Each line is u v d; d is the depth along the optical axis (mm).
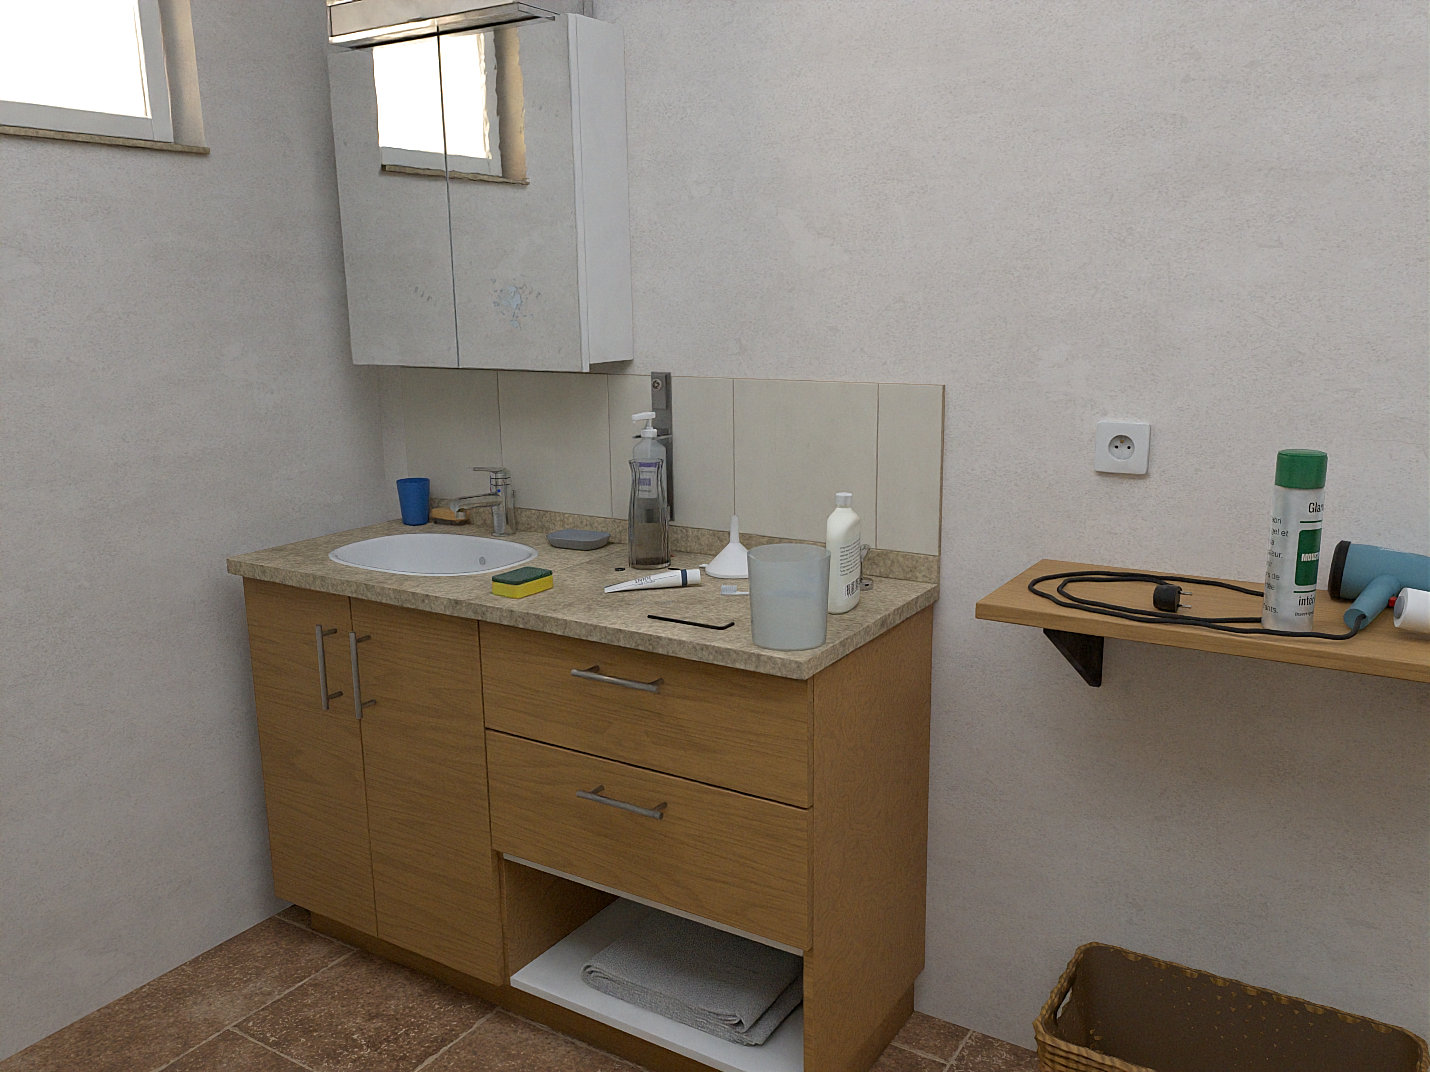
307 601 2284
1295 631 1523
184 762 2428
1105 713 1959
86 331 2168
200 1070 2137
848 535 1868
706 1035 2019
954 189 1930
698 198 2194
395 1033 2230
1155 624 1581
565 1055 2157
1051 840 2054
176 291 2308
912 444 2042
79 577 2203
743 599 1985
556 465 2490
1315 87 1632
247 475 2484
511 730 2045
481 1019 2267
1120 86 1766
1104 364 1853
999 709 2060
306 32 2499
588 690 1930
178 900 2451
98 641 2247
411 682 2164
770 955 2181
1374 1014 1820
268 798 2478
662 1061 2095
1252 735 1839
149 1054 2185
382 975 2418
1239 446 1770
